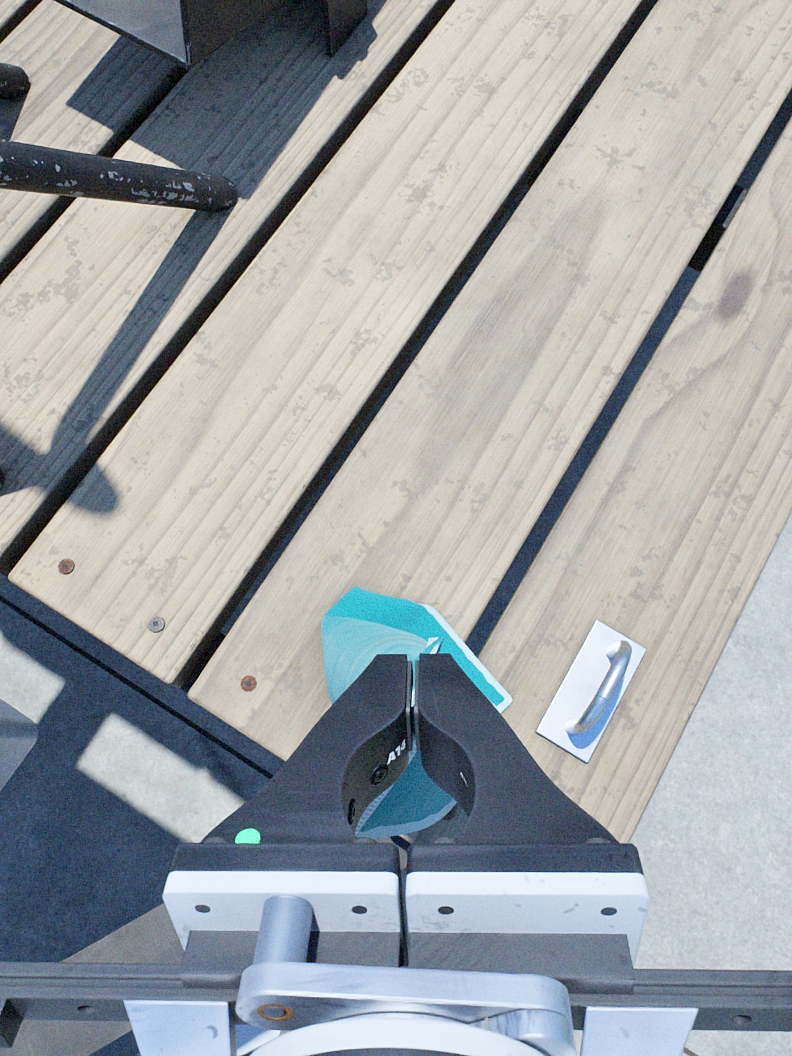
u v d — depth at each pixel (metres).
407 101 0.690
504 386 0.611
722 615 0.562
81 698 0.975
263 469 0.590
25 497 0.581
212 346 0.619
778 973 0.143
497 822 0.162
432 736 0.189
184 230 0.649
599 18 0.719
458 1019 0.128
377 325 0.626
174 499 0.582
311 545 0.572
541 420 0.603
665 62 0.704
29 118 0.678
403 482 0.587
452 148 0.676
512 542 0.575
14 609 1.010
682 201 0.662
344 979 0.128
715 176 0.669
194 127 0.678
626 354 0.620
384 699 0.195
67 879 0.921
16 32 0.705
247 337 0.622
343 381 0.612
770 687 0.974
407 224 0.653
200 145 0.673
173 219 0.652
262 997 0.127
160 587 0.563
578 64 0.704
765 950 0.898
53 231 0.647
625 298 0.634
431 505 0.582
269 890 0.142
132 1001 0.146
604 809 0.523
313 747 0.182
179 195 0.596
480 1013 0.127
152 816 0.939
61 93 0.686
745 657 0.984
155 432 0.598
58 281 0.633
